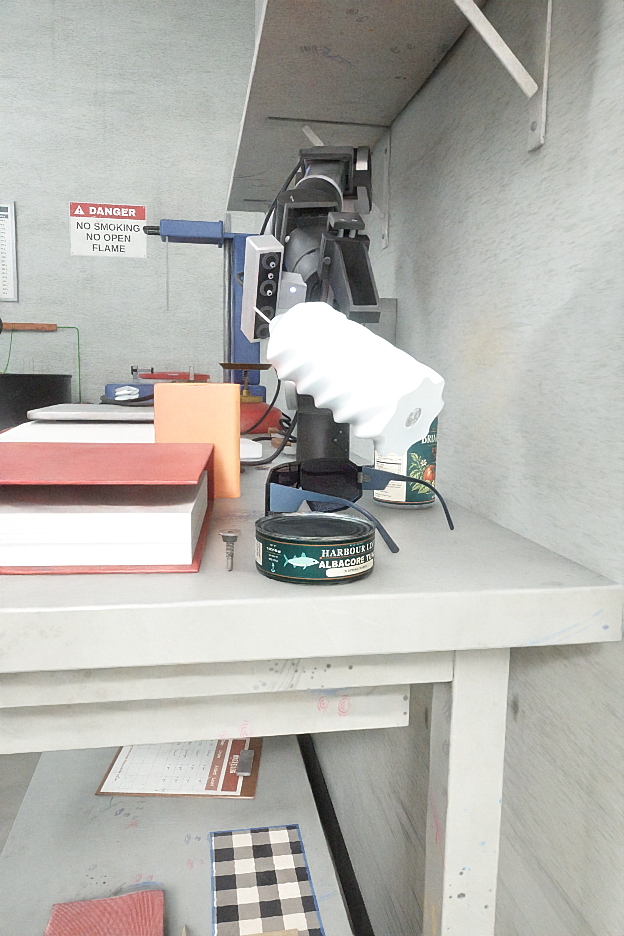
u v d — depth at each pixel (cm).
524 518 62.3
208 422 75.0
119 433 87.8
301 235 64.1
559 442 56.2
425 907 58.0
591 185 51.5
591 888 52.0
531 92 58.4
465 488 75.8
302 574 44.5
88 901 102.1
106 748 153.9
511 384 64.7
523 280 62.2
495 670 51.8
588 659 52.2
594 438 51.3
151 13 320.3
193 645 41.6
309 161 83.2
